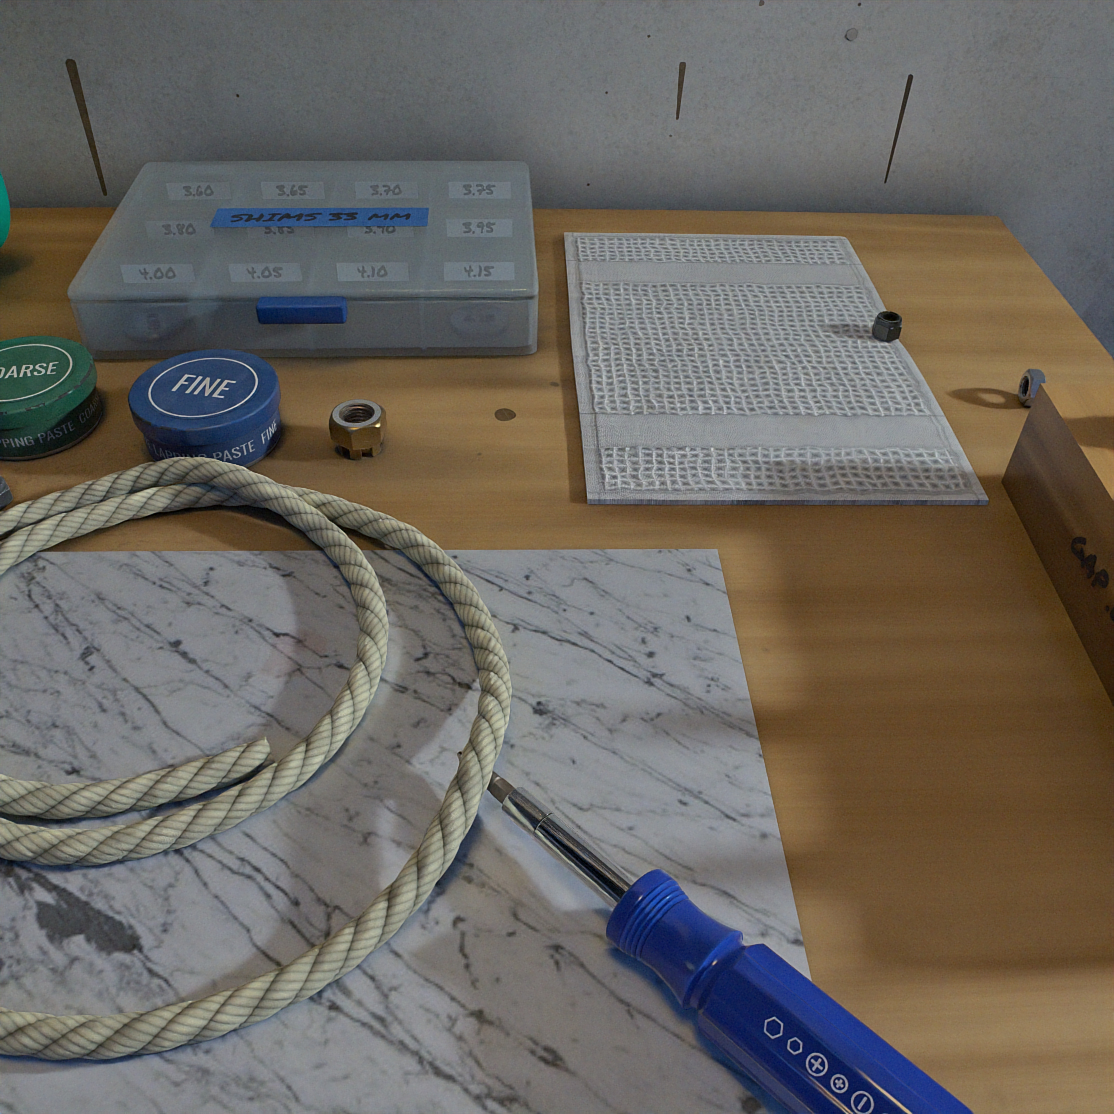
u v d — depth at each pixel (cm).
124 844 31.6
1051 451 43.5
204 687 37.5
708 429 50.2
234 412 45.8
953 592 42.7
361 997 29.3
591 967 30.2
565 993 29.6
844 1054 25.4
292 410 51.0
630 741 36.3
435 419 50.8
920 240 67.0
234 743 35.7
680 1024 29.0
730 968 27.2
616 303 59.1
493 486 47.0
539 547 44.1
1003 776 35.9
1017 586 43.0
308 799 34.2
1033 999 30.0
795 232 67.3
